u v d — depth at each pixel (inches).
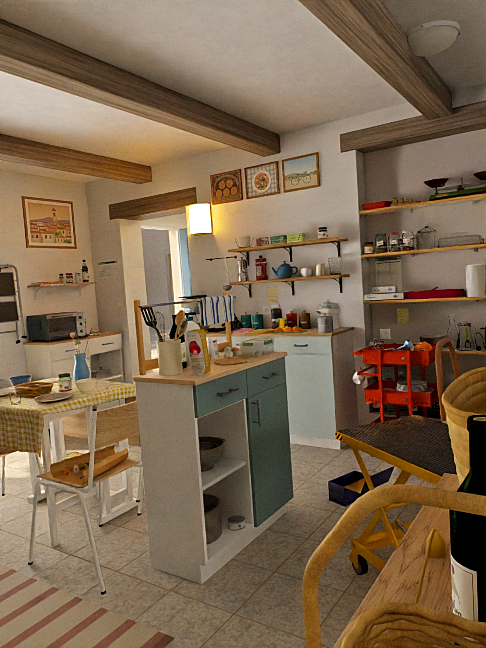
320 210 167.24
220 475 93.93
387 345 154.33
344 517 16.10
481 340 151.08
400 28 101.46
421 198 156.40
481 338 151.03
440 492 14.47
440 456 73.96
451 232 152.68
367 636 21.11
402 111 150.15
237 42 104.70
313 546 99.81
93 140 164.84
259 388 103.09
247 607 82.45
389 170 160.82
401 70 108.48
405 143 155.43
